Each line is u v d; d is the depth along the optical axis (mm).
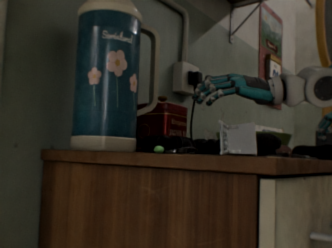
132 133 627
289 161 394
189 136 1031
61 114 676
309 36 2736
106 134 592
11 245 591
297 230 426
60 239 585
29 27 625
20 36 611
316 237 465
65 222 581
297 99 503
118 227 503
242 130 467
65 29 686
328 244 550
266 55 1509
